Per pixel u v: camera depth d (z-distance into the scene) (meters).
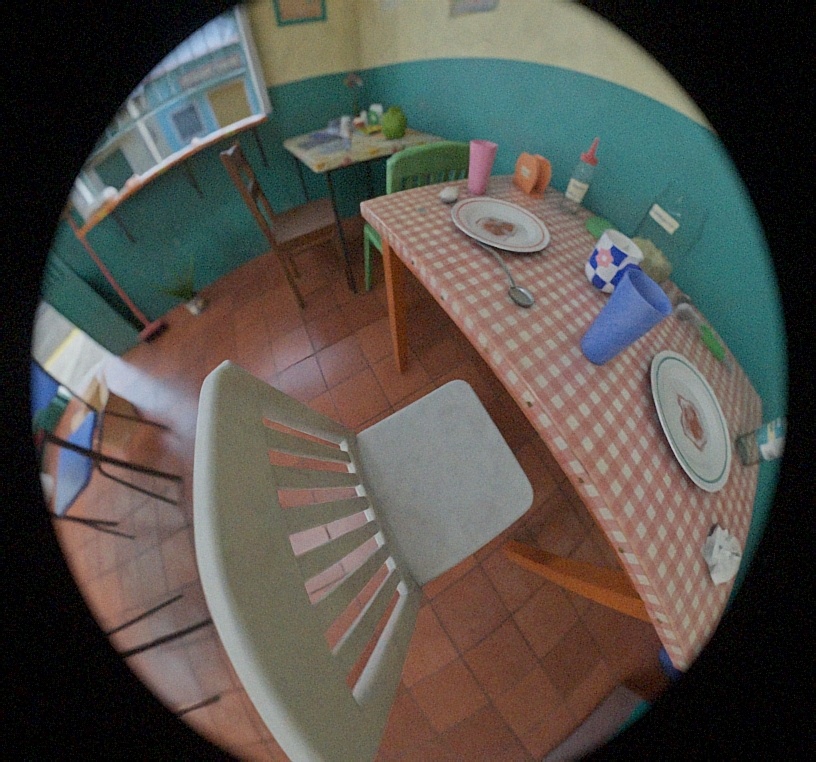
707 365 0.280
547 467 0.914
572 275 0.369
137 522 0.729
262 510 0.172
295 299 1.403
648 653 0.463
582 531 0.777
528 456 0.940
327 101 1.094
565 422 0.241
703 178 0.226
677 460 0.207
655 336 0.307
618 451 0.221
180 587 0.633
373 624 0.224
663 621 0.130
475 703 0.501
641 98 0.244
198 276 1.454
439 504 0.487
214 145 0.917
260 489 0.183
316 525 0.249
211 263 1.462
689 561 0.147
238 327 1.311
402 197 0.504
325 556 0.229
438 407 0.594
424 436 0.560
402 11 0.533
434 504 0.488
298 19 0.590
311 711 0.086
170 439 0.957
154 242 1.048
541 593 0.684
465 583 0.725
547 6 0.233
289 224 1.049
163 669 0.418
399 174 0.560
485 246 0.378
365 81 1.069
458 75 0.615
